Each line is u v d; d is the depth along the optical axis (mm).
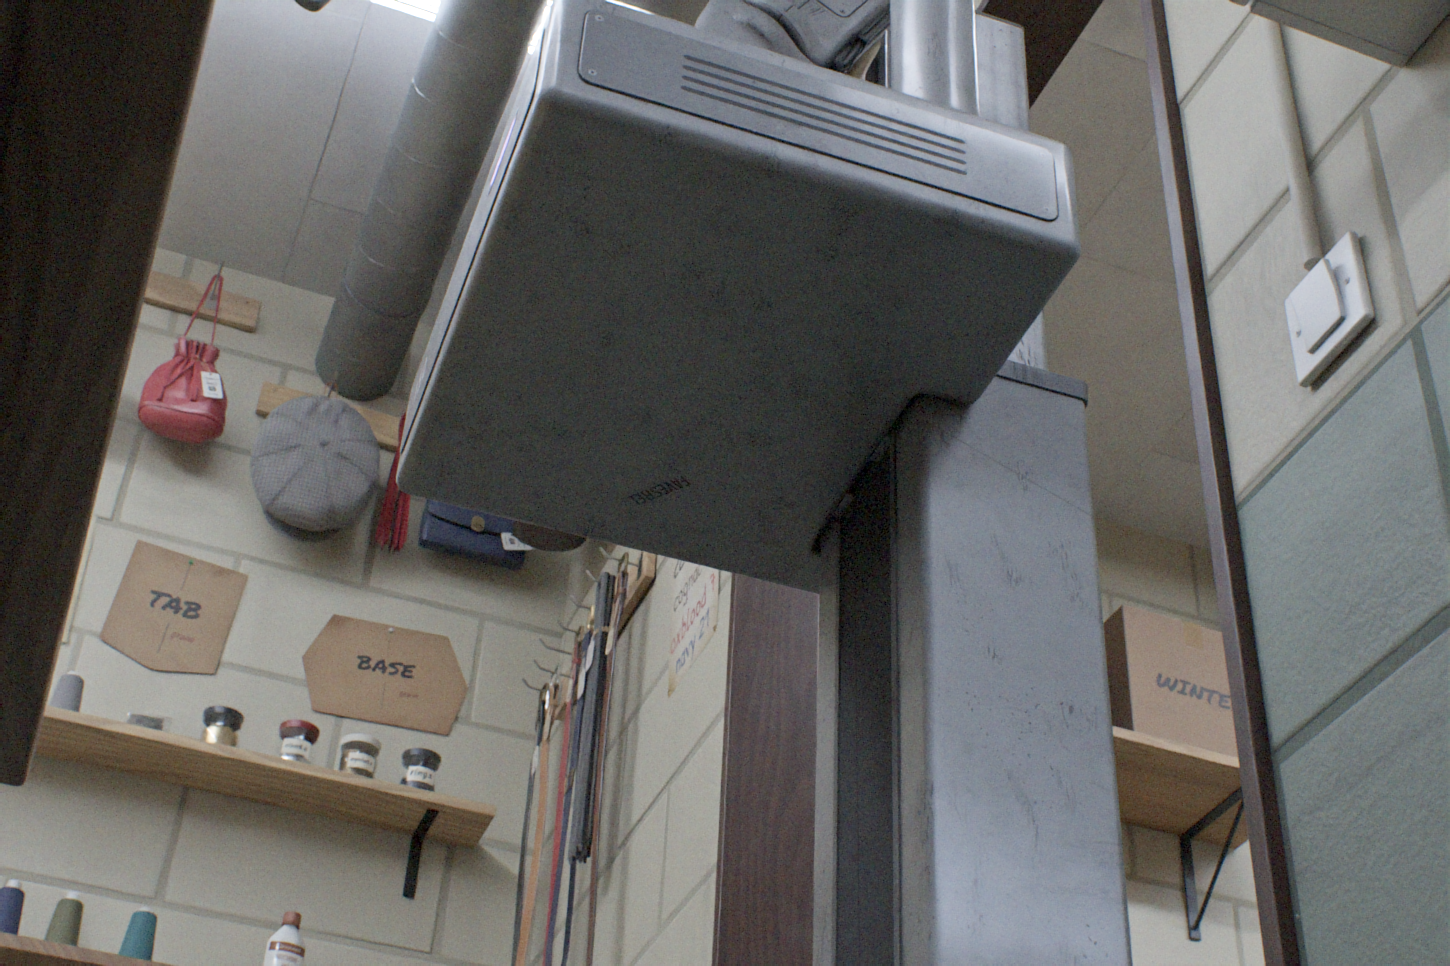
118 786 3275
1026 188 1079
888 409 1170
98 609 3444
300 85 3597
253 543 3633
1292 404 1515
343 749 3414
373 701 3536
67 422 904
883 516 1173
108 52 736
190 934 3181
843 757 1137
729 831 2504
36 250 818
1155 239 3810
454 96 3289
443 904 3372
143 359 3773
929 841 990
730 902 2447
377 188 3536
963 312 1104
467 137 3364
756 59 1063
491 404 1181
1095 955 982
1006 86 1387
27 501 952
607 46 1028
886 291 1093
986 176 1073
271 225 3875
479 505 1258
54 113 760
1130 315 3975
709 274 1088
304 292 4009
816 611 2758
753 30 1366
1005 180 1076
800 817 2556
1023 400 1191
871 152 1052
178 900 3203
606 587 3255
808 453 1205
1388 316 1424
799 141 1037
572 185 1041
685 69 1039
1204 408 1615
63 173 784
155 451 3667
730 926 2428
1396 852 1258
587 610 3614
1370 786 1302
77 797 3238
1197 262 1717
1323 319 1476
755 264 1081
